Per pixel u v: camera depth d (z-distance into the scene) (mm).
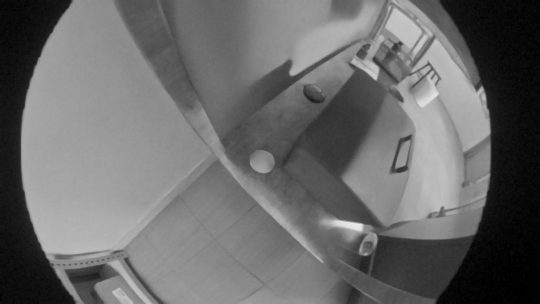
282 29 303
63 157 88
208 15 164
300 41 402
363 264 430
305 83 538
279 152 440
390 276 219
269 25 266
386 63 607
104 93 125
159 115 254
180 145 383
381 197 202
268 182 410
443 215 321
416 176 603
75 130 101
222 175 614
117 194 272
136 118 211
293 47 407
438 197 521
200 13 151
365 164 224
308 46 462
